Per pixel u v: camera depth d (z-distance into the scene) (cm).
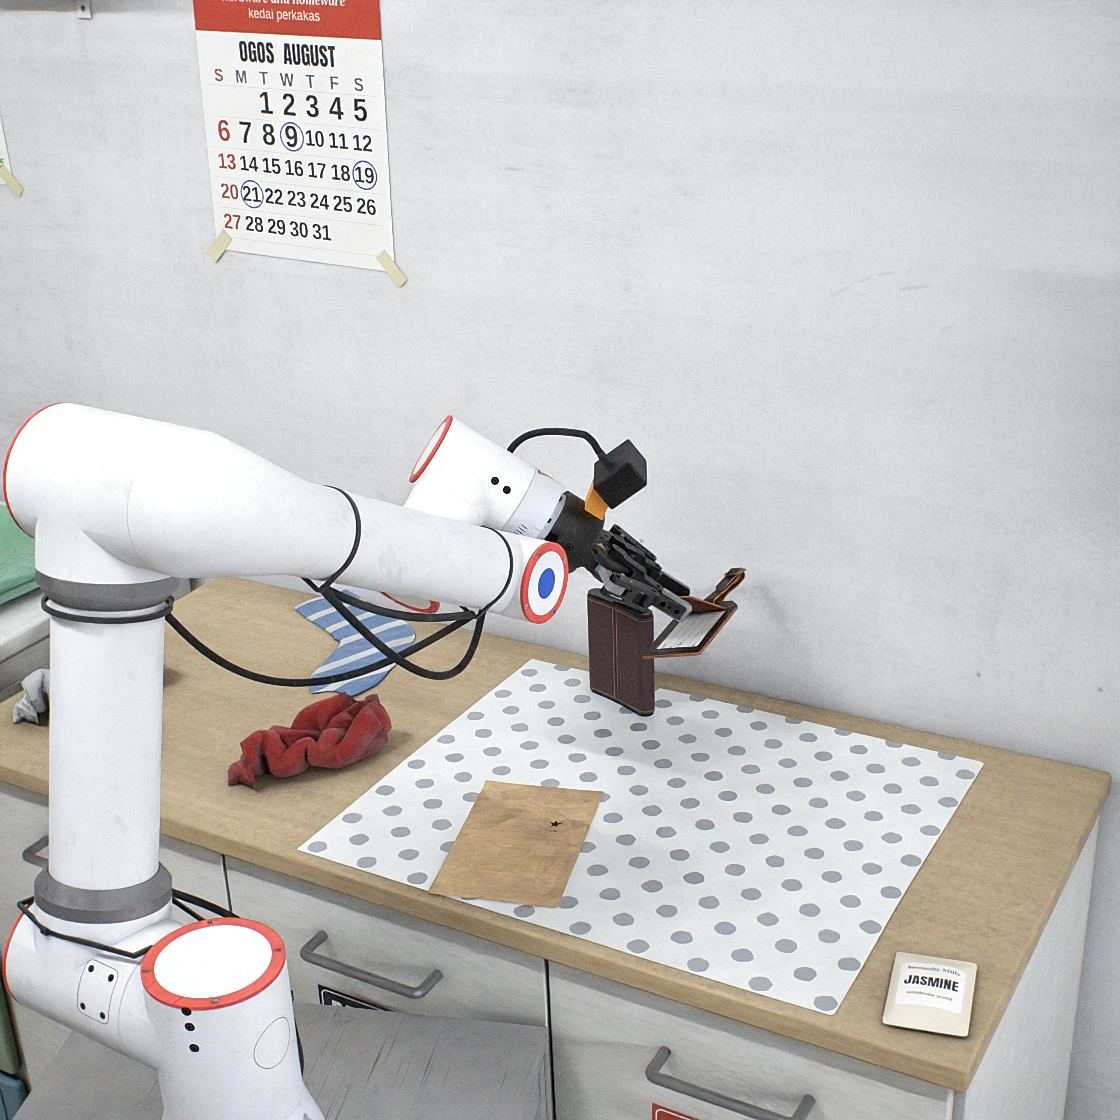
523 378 193.7
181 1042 130.7
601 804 171.6
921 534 175.9
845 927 151.1
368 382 205.4
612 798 172.6
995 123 156.1
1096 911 182.4
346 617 136.8
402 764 180.4
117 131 210.3
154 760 137.9
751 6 163.5
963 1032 136.8
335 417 210.1
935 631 179.4
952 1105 139.3
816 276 170.8
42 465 129.5
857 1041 137.9
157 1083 151.9
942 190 161.0
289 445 215.8
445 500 163.9
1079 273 157.4
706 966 146.8
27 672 208.3
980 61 154.6
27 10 210.2
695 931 151.5
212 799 175.4
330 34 188.8
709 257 176.0
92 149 213.6
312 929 170.2
